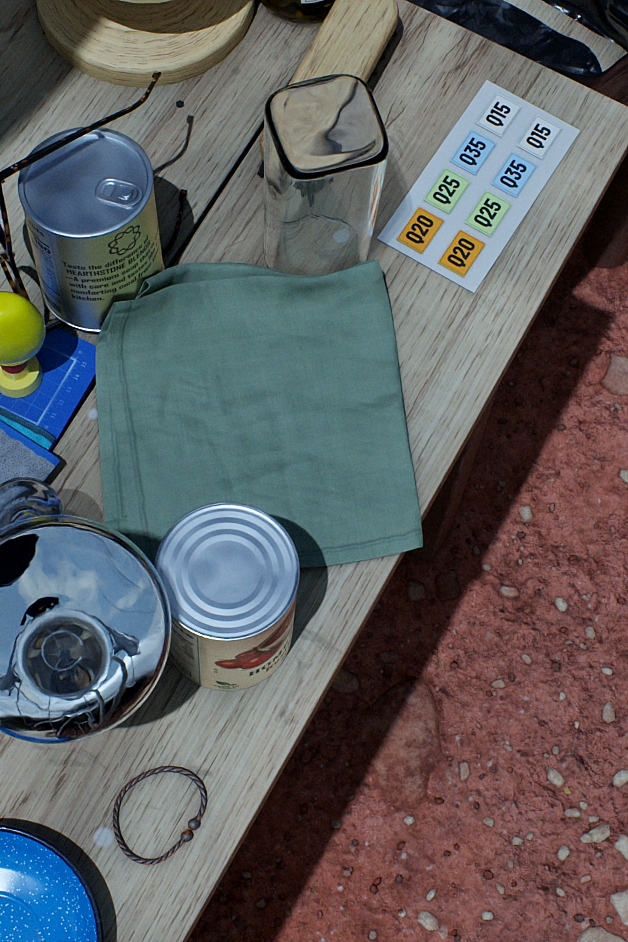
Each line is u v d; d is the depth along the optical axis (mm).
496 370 1191
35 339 1105
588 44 1643
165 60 1241
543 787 1905
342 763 1907
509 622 1970
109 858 1069
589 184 1244
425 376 1188
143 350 1178
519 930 1850
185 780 1088
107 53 1241
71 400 1169
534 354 2082
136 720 1099
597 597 1984
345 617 1128
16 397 1167
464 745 1919
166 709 1102
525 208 1234
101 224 1090
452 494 1786
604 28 1644
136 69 1240
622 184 1953
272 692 1109
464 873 1868
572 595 1984
